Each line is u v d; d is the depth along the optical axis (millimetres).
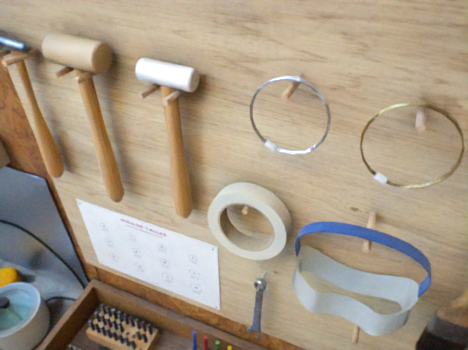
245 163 528
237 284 720
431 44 352
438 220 465
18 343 902
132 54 488
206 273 734
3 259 1145
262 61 426
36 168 777
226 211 568
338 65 396
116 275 936
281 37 401
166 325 951
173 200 591
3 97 676
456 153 406
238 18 406
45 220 888
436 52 354
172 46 458
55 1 483
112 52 498
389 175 453
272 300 708
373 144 436
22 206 889
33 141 723
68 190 745
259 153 507
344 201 502
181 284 796
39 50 545
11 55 574
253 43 417
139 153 599
